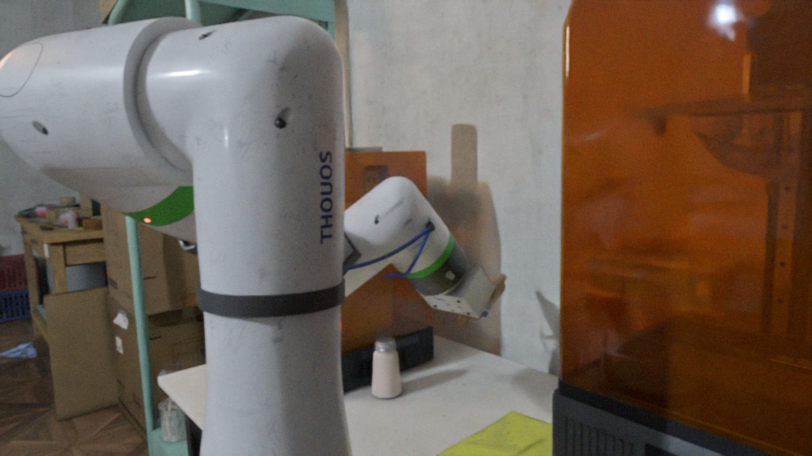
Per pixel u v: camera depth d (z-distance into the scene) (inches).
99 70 14.16
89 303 97.67
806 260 22.11
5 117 15.62
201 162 13.69
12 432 94.66
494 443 33.46
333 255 14.60
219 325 13.92
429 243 31.50
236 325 13.68
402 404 39.17
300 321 13.93
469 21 48.70
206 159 13.54
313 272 14.02
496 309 49.94
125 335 91.68
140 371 86.93
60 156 15.65
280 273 13.54
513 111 46.03
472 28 48.52
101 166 15.49
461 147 51.13
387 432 35.26
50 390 111.87
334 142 14.38
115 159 15.01
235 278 13.51
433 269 32.40
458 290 34.38
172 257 86.31
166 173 15.19
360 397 40.49
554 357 45.51
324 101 13.94
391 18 56.86
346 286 30.99
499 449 32.74
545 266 45.22
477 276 34.55
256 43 13.15
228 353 13.86
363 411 38.26
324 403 14.59
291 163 13.39
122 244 84.92
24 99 15.20
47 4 176.52
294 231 13.57
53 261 99.42
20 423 97.88
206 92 13.32
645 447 18.71
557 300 44.66
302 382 14.09
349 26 62.69
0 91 15.59
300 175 13.53
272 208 13.31
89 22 164.04
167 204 19.12
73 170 16.09
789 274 22.35
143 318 80.88
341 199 14.90
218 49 13.36
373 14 59.08
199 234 14.13
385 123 59.50
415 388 41.79
